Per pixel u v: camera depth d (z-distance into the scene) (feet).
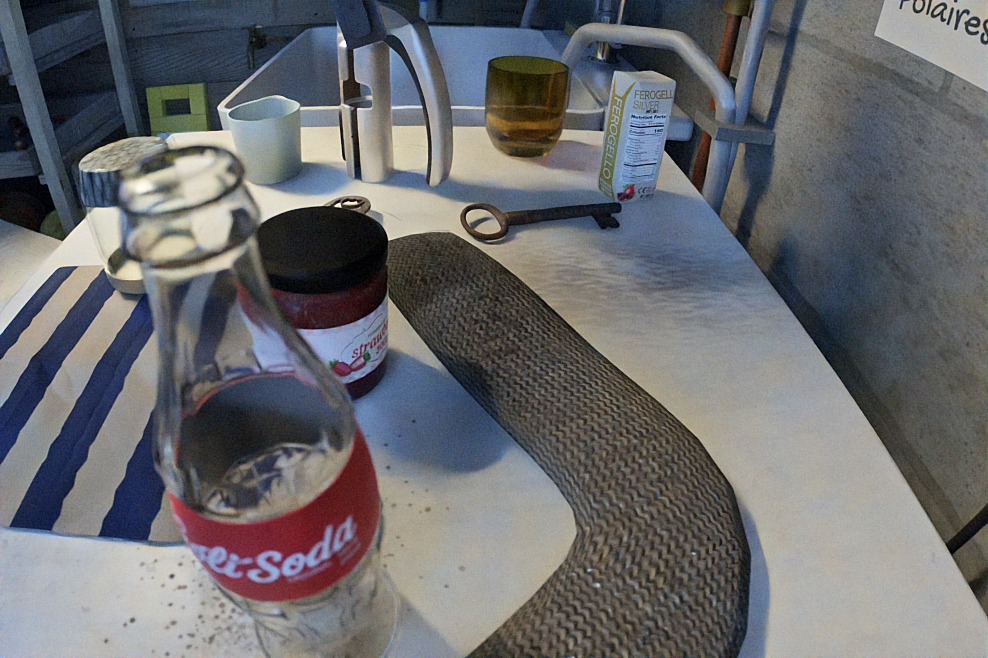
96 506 0.713
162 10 4.978
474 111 2.078
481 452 0.860
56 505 0.699
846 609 0.660
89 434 0.808
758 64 1.534
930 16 0.955
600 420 0.817
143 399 0.884
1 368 0.902
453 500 0.789
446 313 1.027
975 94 0.877
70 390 0.883
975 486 0.901
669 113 1.421
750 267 1.338
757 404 0.967
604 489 0.728
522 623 0.611
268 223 0.834
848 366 1.321
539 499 0.798
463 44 3.552
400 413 0.913
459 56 3.595
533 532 0.754
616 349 1.067
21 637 0.552
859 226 1.268
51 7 4.736
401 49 1.327
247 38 5.293
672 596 0.622
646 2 2.655
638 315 1.156
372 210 1.454
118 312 1.062
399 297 1.077
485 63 3.635
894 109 1.110
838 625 0.642
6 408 0.832
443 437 0.879
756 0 1.440
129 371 0.924
